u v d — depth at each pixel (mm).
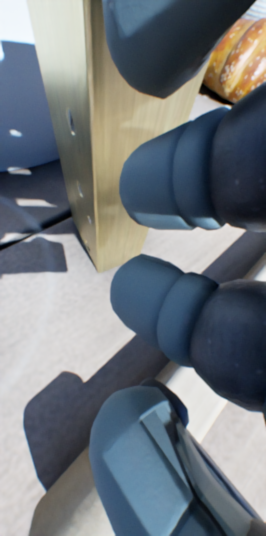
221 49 187
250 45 174
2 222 116
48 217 122
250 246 132
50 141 128
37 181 133
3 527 66
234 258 126
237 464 81
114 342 96
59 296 102
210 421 71
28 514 68
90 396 85
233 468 80
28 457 74
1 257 107
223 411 89
